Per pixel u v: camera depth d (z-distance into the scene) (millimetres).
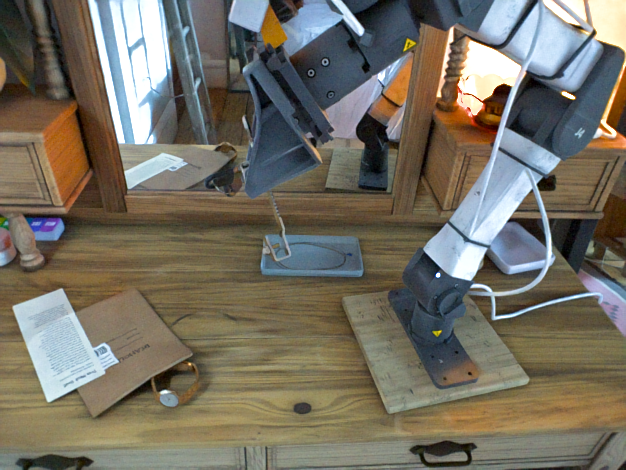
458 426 628
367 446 674
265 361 697
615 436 702
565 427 636
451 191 755
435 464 668
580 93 514
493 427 629
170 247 905
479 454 712
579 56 494
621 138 750
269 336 737
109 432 591
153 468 668
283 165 426
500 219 607
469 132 730
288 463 686
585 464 756
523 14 437
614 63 499
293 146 407
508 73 880
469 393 660
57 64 714
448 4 380
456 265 612
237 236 947
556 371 713
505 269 890
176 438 590
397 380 665
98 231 933
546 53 478
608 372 717
